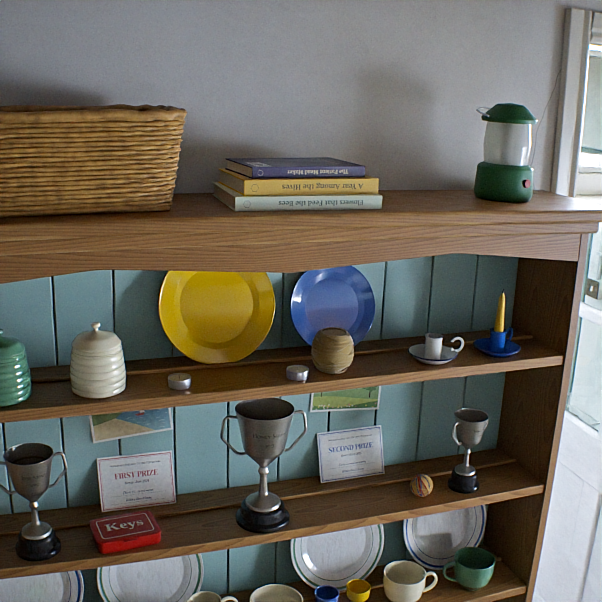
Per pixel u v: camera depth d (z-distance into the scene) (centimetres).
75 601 143.9
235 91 135.2
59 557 127.2
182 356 142.2
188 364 138.5
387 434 162.9
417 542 169.0
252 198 119.6
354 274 148.8
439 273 156.6
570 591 289.1
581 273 145.8
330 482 157.0
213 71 132.9
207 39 131.0
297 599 151.7
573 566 287.2
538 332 157.8
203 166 136.9
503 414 171.4
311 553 161.1
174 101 132.1
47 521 137.6
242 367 138.2
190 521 140.8
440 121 150.2
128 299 136.4
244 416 139.9
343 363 135.3
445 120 150.5
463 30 146.6
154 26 127.4
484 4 146.5
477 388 167.8
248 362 139.1
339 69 140.5
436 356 144.1
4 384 115.9
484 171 141.2
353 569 164.0
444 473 161.3
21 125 103.9
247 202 119.5
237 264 122.0
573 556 287.2
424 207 130.4
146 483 145.0
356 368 139.8
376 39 141.2
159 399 124.0
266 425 132.3
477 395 168.3
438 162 152.4
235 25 132.0
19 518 137.8
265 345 147.8
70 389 125.2
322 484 156.1
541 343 157.1
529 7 150.0
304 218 119.4
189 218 113.6
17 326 130.9
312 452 157.8
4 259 109.5
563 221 136.4
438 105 149.1
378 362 143.2
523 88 154.5
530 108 156.3
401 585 154.0
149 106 126.5
